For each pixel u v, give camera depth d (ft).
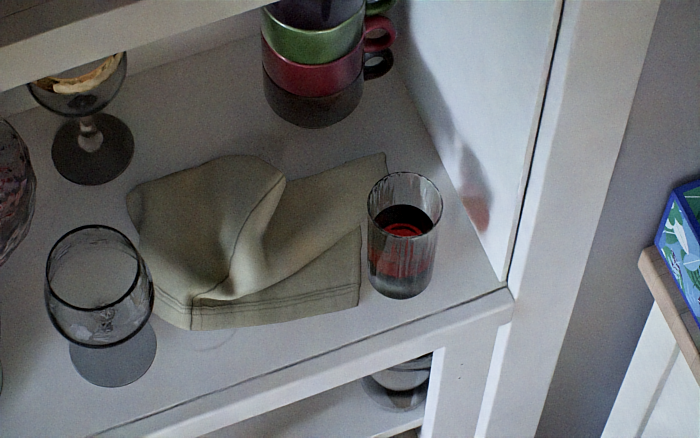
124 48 2.980
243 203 4.492
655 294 4.633
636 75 3.713
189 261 4.501
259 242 4.457
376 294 4.520
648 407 5.176
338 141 4.743
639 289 4.997
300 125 4.680
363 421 5.356
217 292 4.450
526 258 4.323
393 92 4.823
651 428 5.288
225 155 4.663
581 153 3.934
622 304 5.046
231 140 4.740
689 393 4.860
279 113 4.683
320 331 4.466
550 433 5.833
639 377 5.156
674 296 4.556
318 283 4.525
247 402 4.376
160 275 4.463
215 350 4.435
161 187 4.572
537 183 4.017
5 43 2.841
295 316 4.475
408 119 4.781
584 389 5.575
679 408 4.981
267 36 4.411
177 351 4.432
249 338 4.453
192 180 4.633
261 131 4.755
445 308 4.510
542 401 5.319
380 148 4.735
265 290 4.509
